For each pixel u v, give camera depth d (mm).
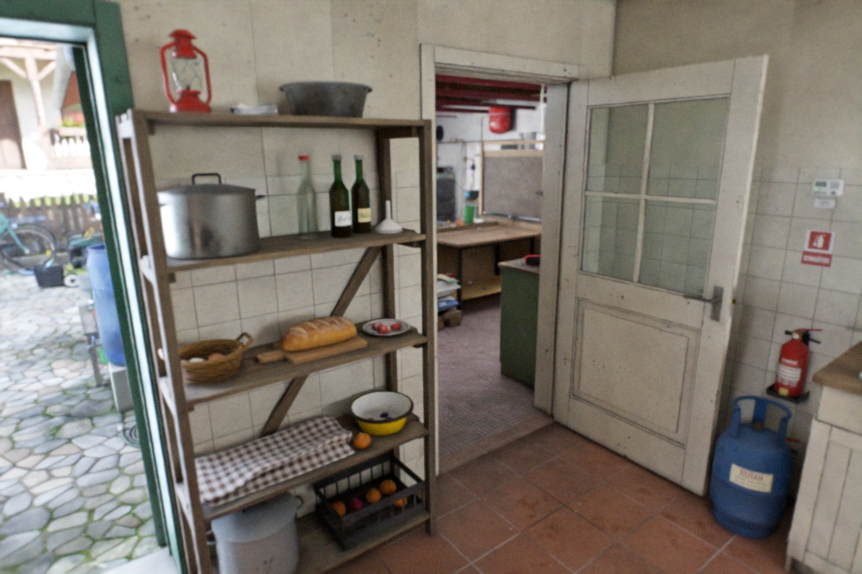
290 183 1952
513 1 2428
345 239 1858
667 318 2525
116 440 3100
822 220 2249
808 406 2408
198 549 1654
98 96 1670
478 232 5724
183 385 1525
